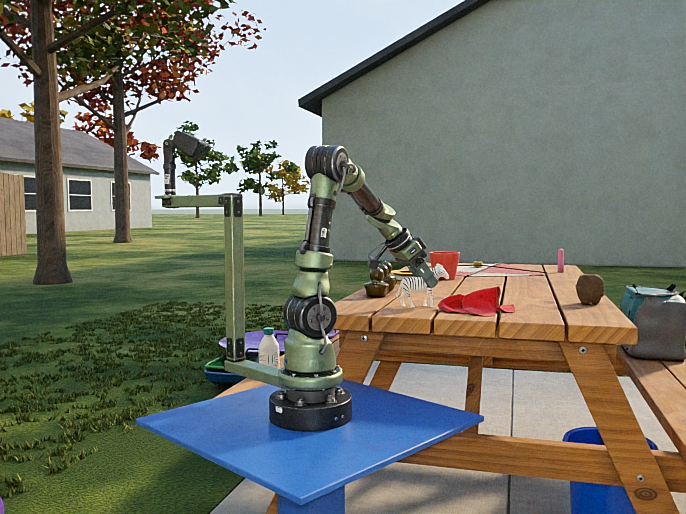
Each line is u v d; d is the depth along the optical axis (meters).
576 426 2.840
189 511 2.056
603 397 1.486
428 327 1.443
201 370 3.819
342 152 1.268
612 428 1.485
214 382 3.460
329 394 1.252
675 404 1.763
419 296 1.805
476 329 1.413
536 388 3.440
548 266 2.717
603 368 1.481
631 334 1.326
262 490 2.205
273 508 1.742
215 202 1.408
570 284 2.075
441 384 3.525
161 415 1.301
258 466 1.041
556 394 3.328
